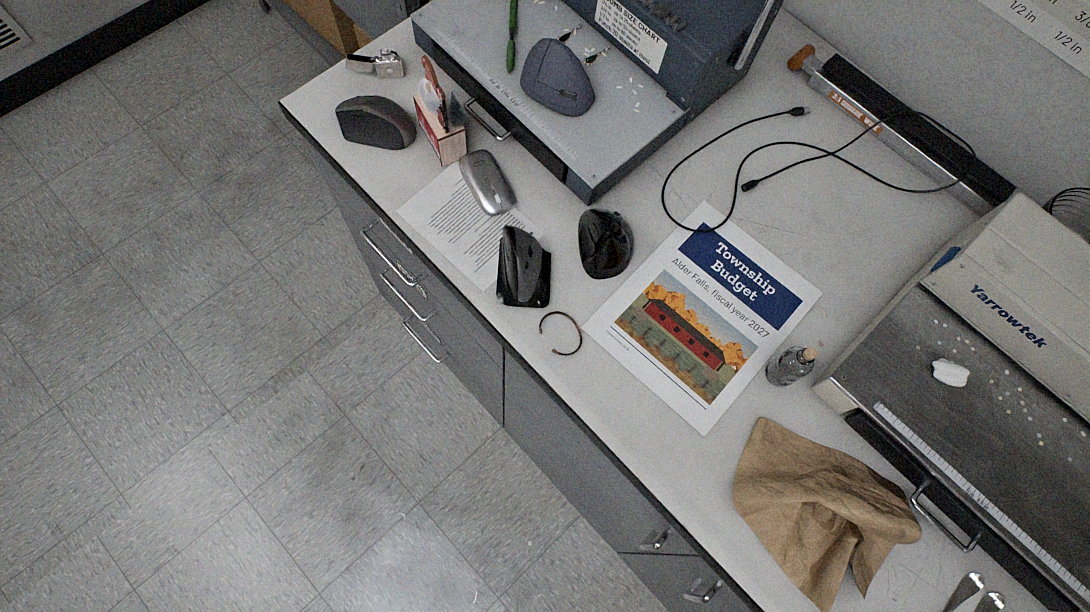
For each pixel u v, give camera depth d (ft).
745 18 2.887
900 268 3.100
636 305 2.951
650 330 2.912
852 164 3.281
